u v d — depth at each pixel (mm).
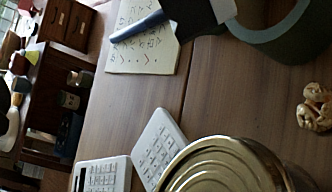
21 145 1430
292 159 202
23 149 1653
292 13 193
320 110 188
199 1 69
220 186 166
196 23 72
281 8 257
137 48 429
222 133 271
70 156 1580
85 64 1627
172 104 342
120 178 357
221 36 313
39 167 2185
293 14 192
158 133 331
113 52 479
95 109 478
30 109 1472
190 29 73
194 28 73
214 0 69
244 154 159
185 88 336
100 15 2241
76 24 2218
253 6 269
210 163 179
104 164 391
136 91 407
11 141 1467
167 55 371
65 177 1920
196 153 192
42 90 1824
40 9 2155
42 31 2094
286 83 230
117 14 514
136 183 345
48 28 2133
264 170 144
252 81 262
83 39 2223
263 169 145
